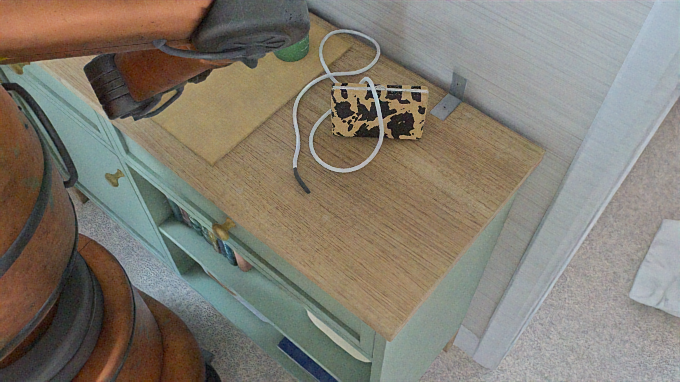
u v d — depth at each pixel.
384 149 0.866
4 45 0.429
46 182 0.755
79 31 0.437
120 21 0.441
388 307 0.738
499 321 1.299
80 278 1.005
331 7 1.006
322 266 0.768
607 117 0.761
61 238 0.808
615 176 0.825
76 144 1.309
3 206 0.675
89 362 1.007
